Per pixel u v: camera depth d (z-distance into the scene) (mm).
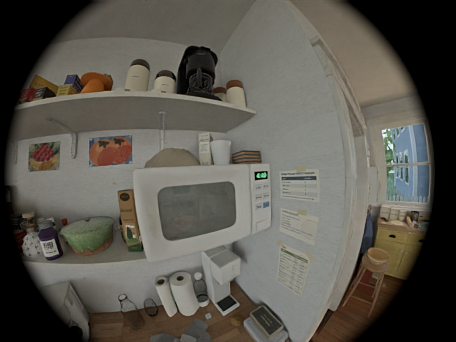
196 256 676
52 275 267
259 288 537
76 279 342
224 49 703
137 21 387
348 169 230
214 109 462
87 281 373
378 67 493
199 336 362
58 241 211
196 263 674
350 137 238
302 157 353
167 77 378
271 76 411
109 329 282
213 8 399
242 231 397
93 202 449
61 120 272
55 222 335
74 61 338
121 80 496
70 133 373
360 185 743
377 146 1162
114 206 498
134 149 550
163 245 293
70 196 391
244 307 540
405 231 604
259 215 433
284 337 284
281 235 436
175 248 303
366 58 480
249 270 624
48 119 221
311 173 327
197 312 517
